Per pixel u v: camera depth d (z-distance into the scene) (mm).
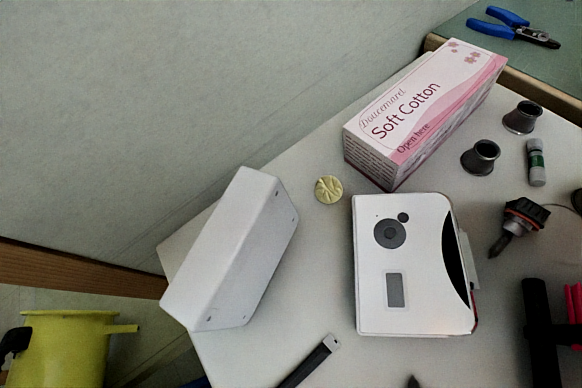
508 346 159
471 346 166
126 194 250
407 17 311
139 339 1007
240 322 186
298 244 237
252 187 166
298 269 225
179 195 299
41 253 220
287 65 259
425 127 199
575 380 139
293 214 216
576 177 201
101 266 285
